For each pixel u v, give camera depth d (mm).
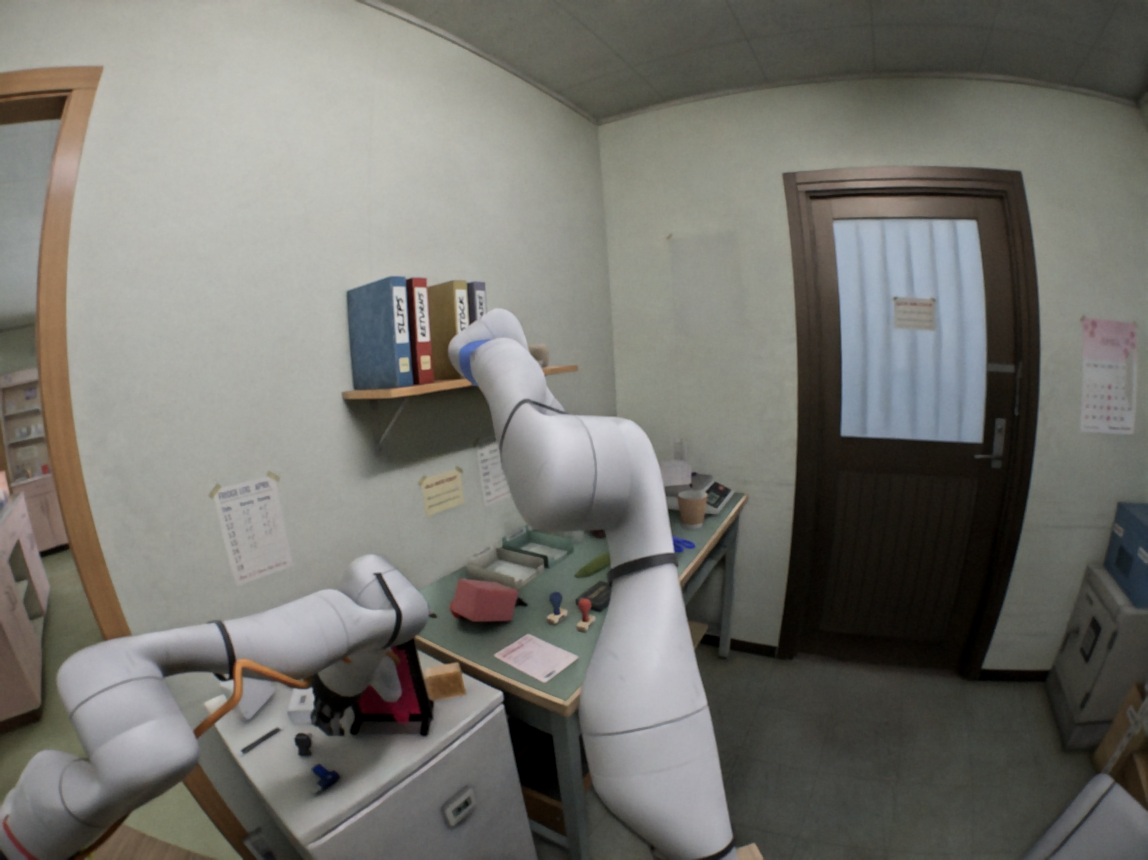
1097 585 915
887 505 1616
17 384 2484
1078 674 868
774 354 1721
